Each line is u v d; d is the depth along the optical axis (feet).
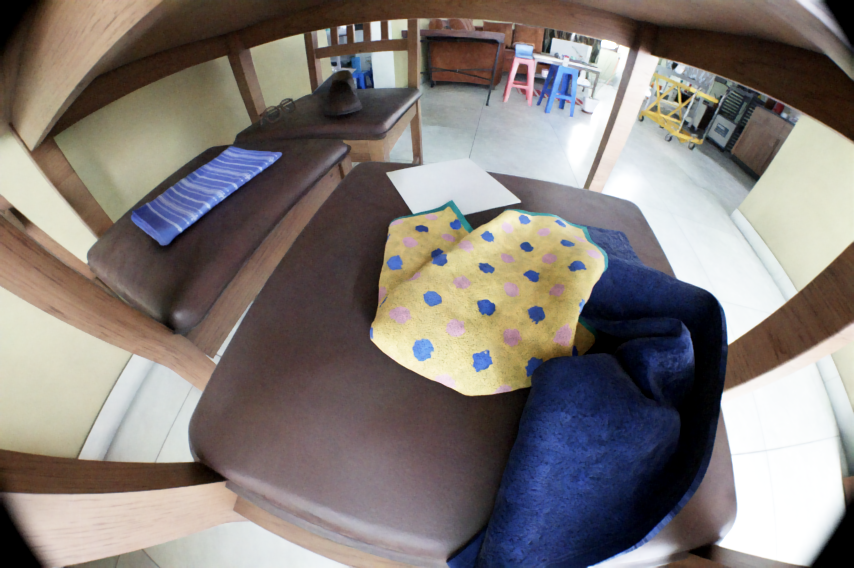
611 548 0.228
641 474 0.301
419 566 0.325
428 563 0.328
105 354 1.361
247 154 1.231
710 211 3.657
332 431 0.444
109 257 0.798
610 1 0.871
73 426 0.948
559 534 0.275
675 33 0.870
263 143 1.454
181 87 1.625
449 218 0.820
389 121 1.633
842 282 0.207
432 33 5.305
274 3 1.089
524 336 0.520
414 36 1.978
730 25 0.429
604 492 0.302
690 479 0.236
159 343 0.580
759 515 0.749
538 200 0.928
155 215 0.884
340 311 0.622
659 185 4.117
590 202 0.939
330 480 0.386
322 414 0.465
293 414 0.461
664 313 0.495
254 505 0.414
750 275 2.535
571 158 4.531
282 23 1.645
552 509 0.304
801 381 1.351
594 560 0.224
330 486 0.379
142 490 0.208
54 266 0.267
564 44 11.943
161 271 0.725
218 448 0.398
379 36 5.638
